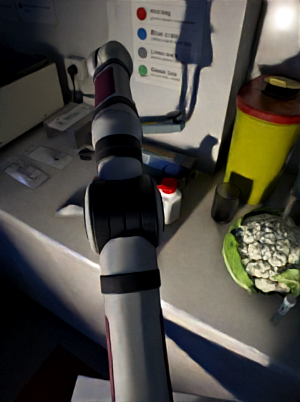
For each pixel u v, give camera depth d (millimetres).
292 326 577
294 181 844
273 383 654
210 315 597
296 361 529
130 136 279
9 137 1016
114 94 325
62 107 1089
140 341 223
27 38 1181
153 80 810
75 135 988
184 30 680
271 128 644
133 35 755
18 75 970
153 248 247
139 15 712
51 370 1390
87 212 239
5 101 949
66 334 1518
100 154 272
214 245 726
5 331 1524
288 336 563
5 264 1350
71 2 971
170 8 664
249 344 553
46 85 1079
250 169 744
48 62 1080
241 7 589
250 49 757
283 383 628
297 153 891
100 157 271
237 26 616
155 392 216
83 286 924
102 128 282
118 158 267
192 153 900
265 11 705
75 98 1256
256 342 556
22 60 1033
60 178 913
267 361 538
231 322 586
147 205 239
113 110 295
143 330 224
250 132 680
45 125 1042
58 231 759
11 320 1568
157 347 226
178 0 644
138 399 213
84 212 249
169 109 843
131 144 275
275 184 805
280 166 737
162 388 220
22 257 1102
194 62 716
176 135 889
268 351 543
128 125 284
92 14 960
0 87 920
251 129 674
